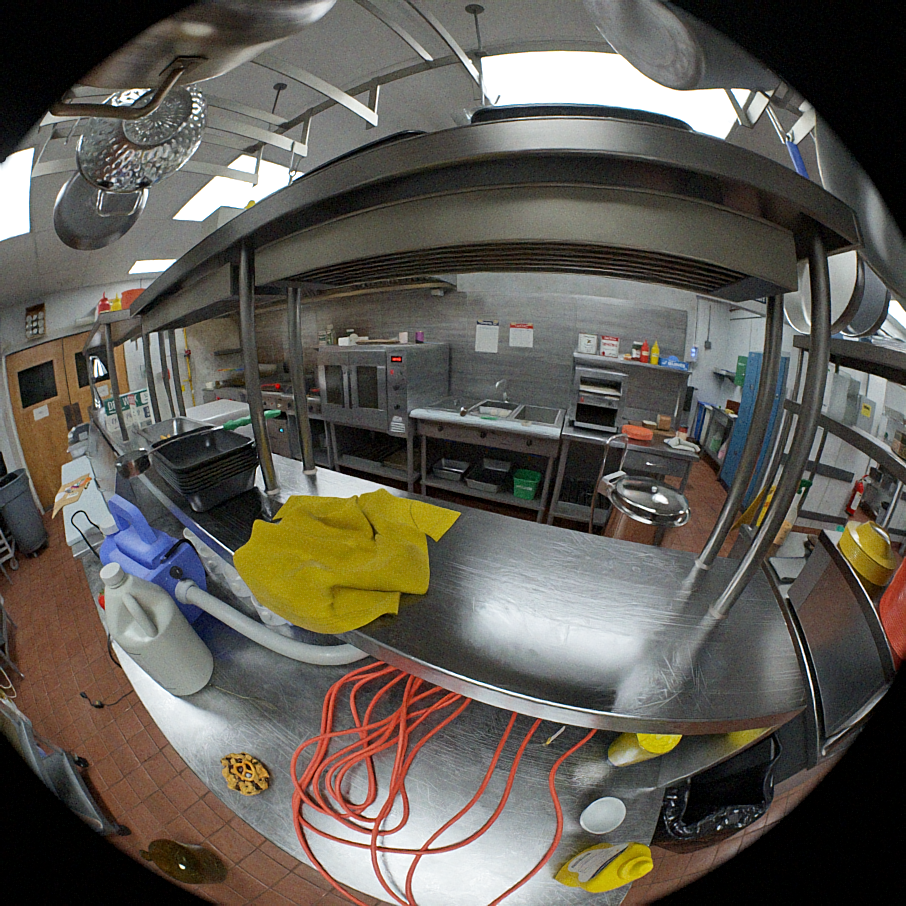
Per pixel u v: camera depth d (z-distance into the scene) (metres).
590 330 2.317
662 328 2.017
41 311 1.376
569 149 0.144
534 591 0.321
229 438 0.561
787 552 0.634
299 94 0.614
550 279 2.311
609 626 0.259
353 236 0.284
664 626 0.242
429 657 0.244
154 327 0.607
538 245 0.238
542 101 0.697
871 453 0.208
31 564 1.089
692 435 4.339
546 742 0.341
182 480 0.395
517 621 0.282
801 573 0.429
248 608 0.612
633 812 0.156
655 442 1.803
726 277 0.178
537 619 0.282
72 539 0.609
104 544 0.488
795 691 0.085
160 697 0.320
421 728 0.387
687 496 2.756
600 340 2.182
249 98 0.536
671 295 1.880
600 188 0.171
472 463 3.158
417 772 0.304
